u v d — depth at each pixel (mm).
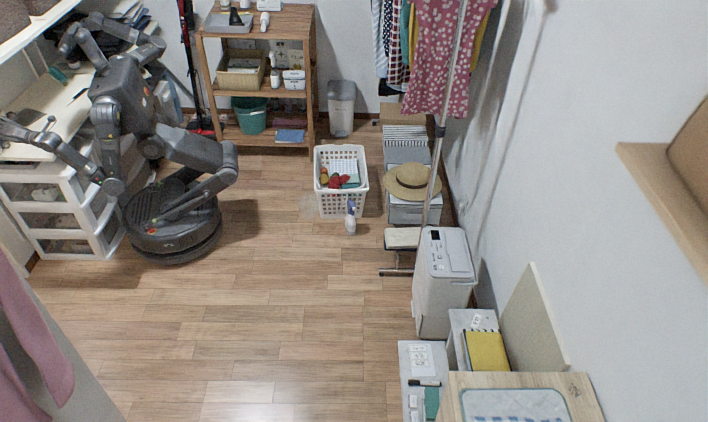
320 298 2569
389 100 3810
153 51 2524
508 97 2086
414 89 2094
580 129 1434
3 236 2444
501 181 2152
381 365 2294
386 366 2291
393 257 2804
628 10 1196
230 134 3450
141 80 2272
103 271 2659
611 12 1274
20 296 1000
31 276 2617
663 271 1045
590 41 1383
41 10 2151
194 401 2136
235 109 3315
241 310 2498
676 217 670
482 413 1237
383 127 3372
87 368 1359
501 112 2175
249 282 2635
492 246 2266
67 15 2953
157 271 2672
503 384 1307
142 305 2503
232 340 2368
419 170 2743
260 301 2544
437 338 2386
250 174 3333
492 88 2321
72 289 2562
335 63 3593
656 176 738
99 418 1433
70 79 2674
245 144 3354
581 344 1403
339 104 3541
